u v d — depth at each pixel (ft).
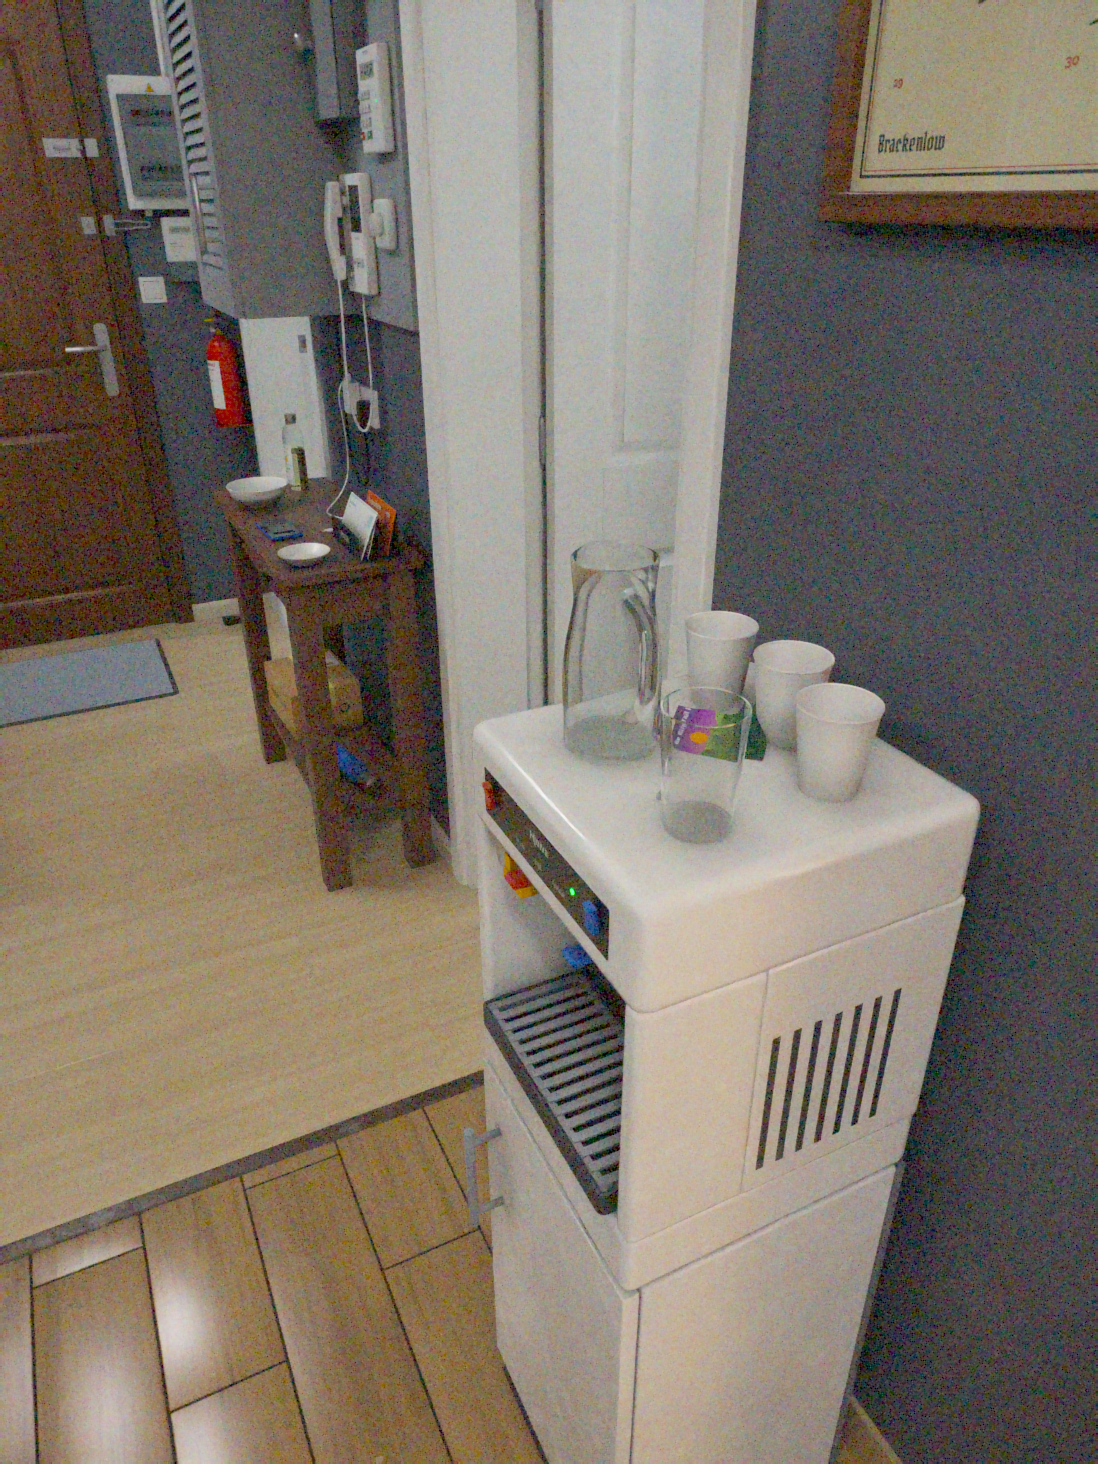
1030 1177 3.140
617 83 5.819
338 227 7.053
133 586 12.628
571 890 2.659
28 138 10.313
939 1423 3.847
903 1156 3.698
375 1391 4.652
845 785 2.687
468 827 7.714
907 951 2.865
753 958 2.566
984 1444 3.627
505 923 3.501
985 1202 3.351
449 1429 4.507
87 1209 5.498
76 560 12.198
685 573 4.097
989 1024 3.161
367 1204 5.514
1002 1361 3.443
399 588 7.141
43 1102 6.150
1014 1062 3.099
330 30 5.970
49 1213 5.478
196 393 11.994
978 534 2.799
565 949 2.784
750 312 3.472
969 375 2.715
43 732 10.401
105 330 11.294
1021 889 2.929
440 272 5.894
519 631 7.167
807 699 2.759
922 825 2.658
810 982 2.721
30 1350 4.829
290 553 7.013
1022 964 2.986
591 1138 3.171
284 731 8.982
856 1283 3.635
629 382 6.614
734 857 2.497
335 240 6.797
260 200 6.775
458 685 7.205
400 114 5.807
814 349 3.228
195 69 6.483
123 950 7.385
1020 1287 3.286
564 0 5.490
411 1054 6.472
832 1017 2.839
